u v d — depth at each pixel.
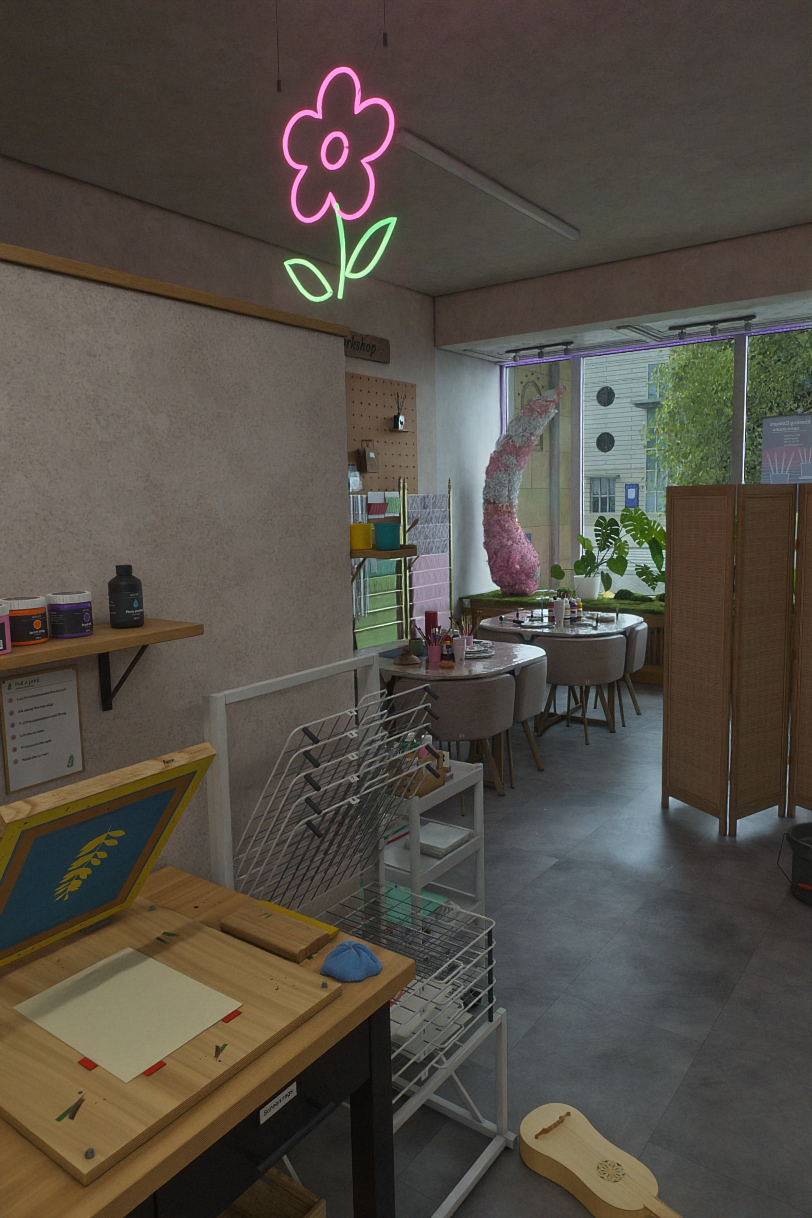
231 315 1.907
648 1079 2.342
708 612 3.999
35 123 4.068
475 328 7.486
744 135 4.372
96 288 1.627
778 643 4.068
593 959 2.955
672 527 4.179
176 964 1.400
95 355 1.633
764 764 4.095
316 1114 1.240
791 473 7.209
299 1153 2.102
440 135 4.296
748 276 6.087
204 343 1.849
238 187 4.945
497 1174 2.024
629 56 3.562
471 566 8.507
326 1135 2.160
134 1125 1.038
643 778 4.834
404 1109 1.743
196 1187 1.101
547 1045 2.497
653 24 3.323
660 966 2.903
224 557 1.929
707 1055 2.437
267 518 2.034
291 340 2.068
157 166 4.615
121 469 1.695
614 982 2.813
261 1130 1.196
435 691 4.241
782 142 4.469
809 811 4.283
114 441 1.678
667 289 6.443
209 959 1.413
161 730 1.811
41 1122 1.046
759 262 6.033
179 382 1.800
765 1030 2.545
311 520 2.162
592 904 3.354
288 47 3.436
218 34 3.330
